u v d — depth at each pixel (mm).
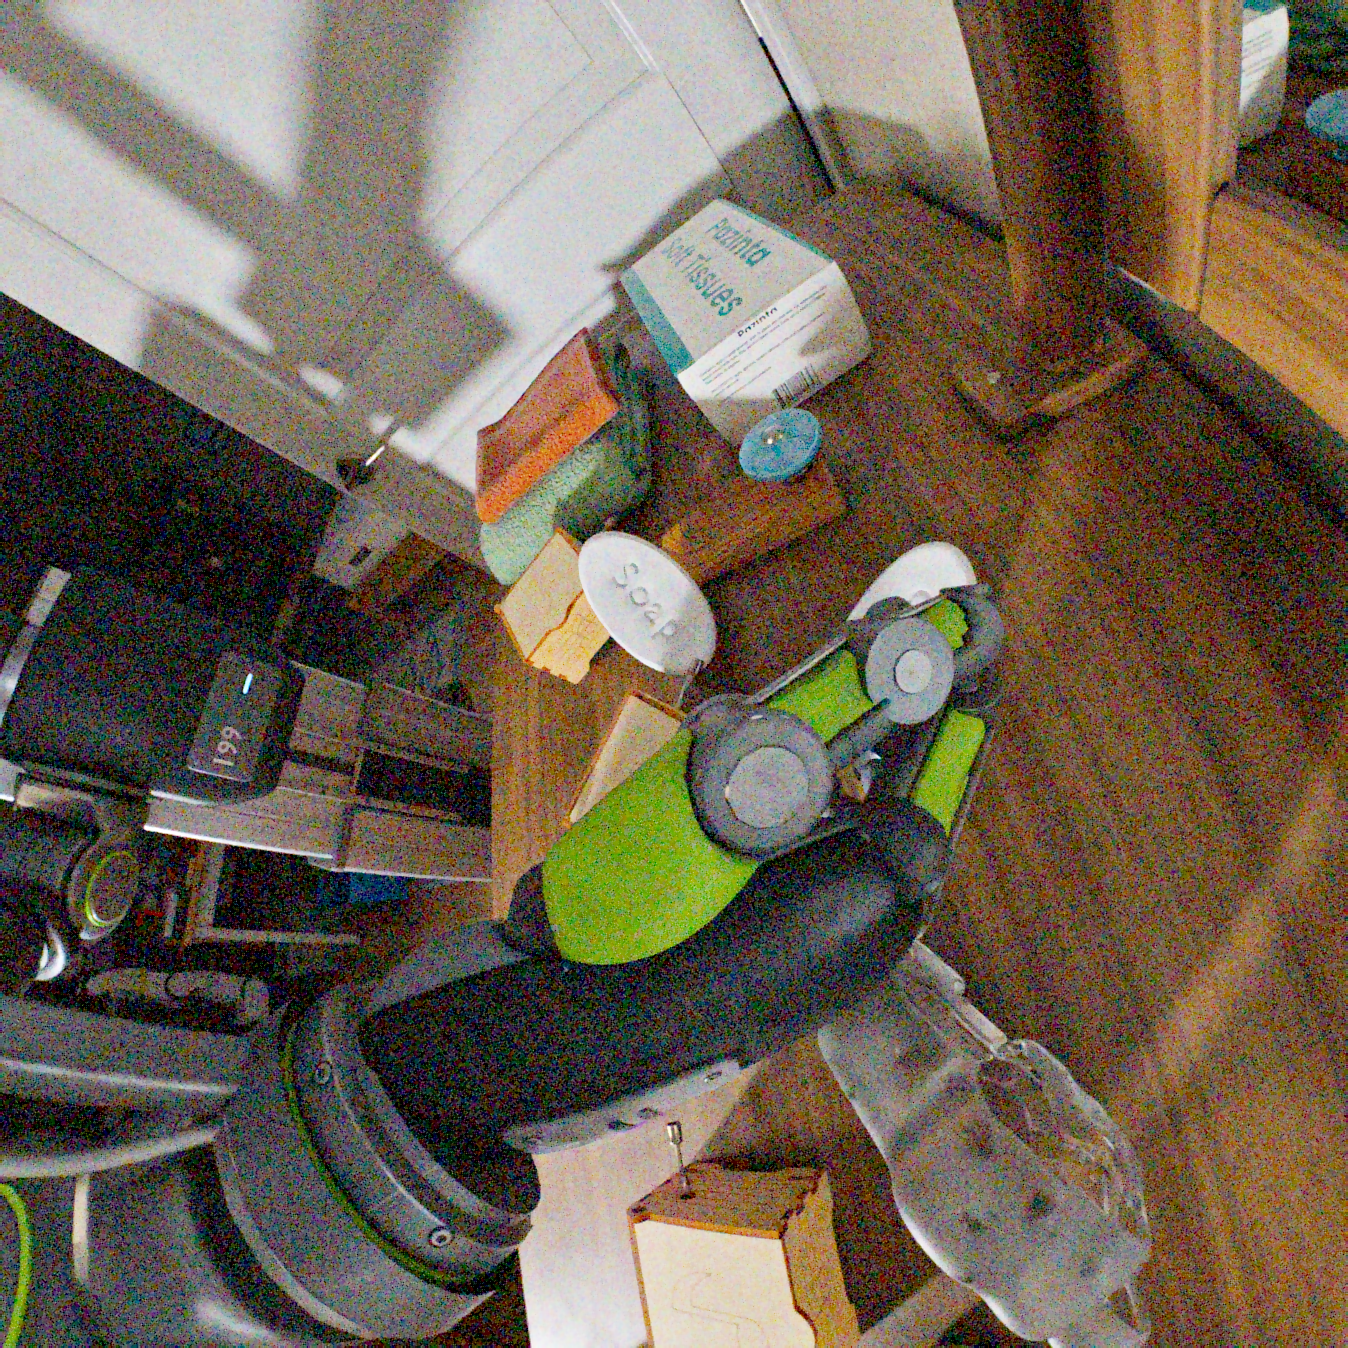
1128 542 171
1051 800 160
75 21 201
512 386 718
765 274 269
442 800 681
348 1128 51
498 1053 59
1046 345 189
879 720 78
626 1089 62
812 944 65
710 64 407
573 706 328
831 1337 101
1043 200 133
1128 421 184
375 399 666
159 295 454
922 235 305
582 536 371
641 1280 125
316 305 535
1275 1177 72
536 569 330
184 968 2500
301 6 278
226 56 288
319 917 1942
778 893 68
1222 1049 98
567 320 643
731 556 281
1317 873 99
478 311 603
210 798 329
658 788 74
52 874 217
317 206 441
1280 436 150
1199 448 162
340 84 349
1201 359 176
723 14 365
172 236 404
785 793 73
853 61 293
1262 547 138
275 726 379
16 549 2756
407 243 508
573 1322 161
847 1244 130
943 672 80
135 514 3239
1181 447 167
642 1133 192
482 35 348
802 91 390
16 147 255
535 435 380
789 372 290
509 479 370
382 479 784
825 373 295
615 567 267
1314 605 122
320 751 557
